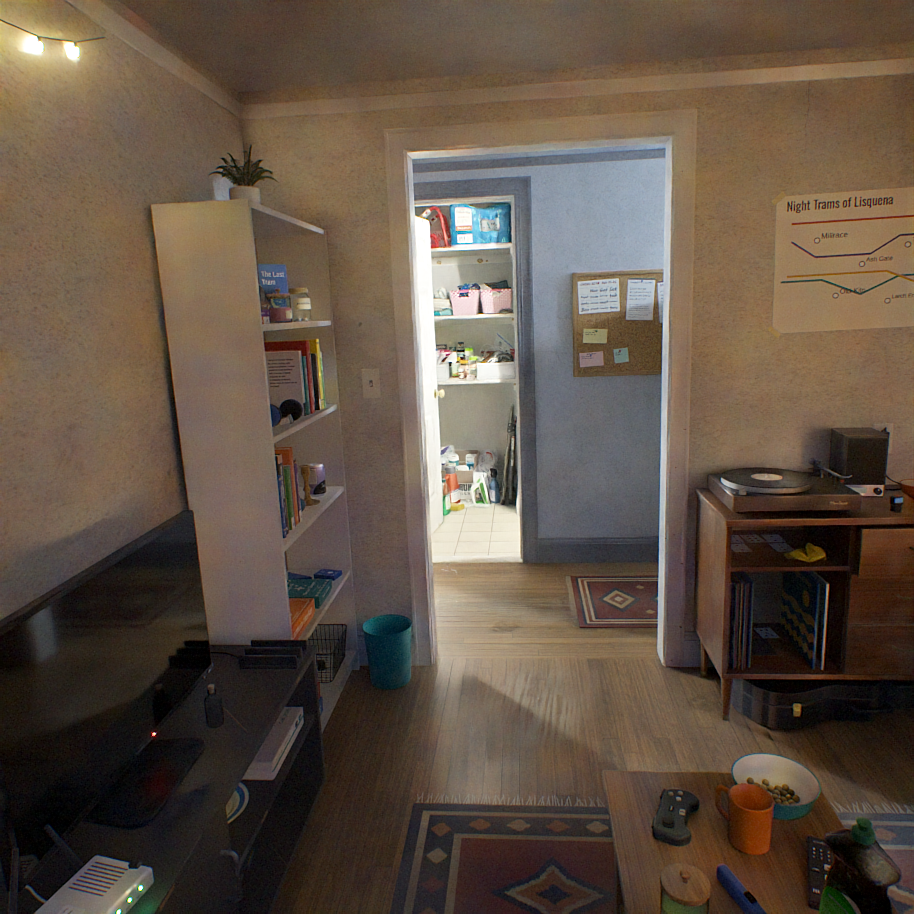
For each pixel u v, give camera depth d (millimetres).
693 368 2655
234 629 2141
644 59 2428
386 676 2795
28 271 1464
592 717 2561
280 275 2452
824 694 2441
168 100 2071
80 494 1619
